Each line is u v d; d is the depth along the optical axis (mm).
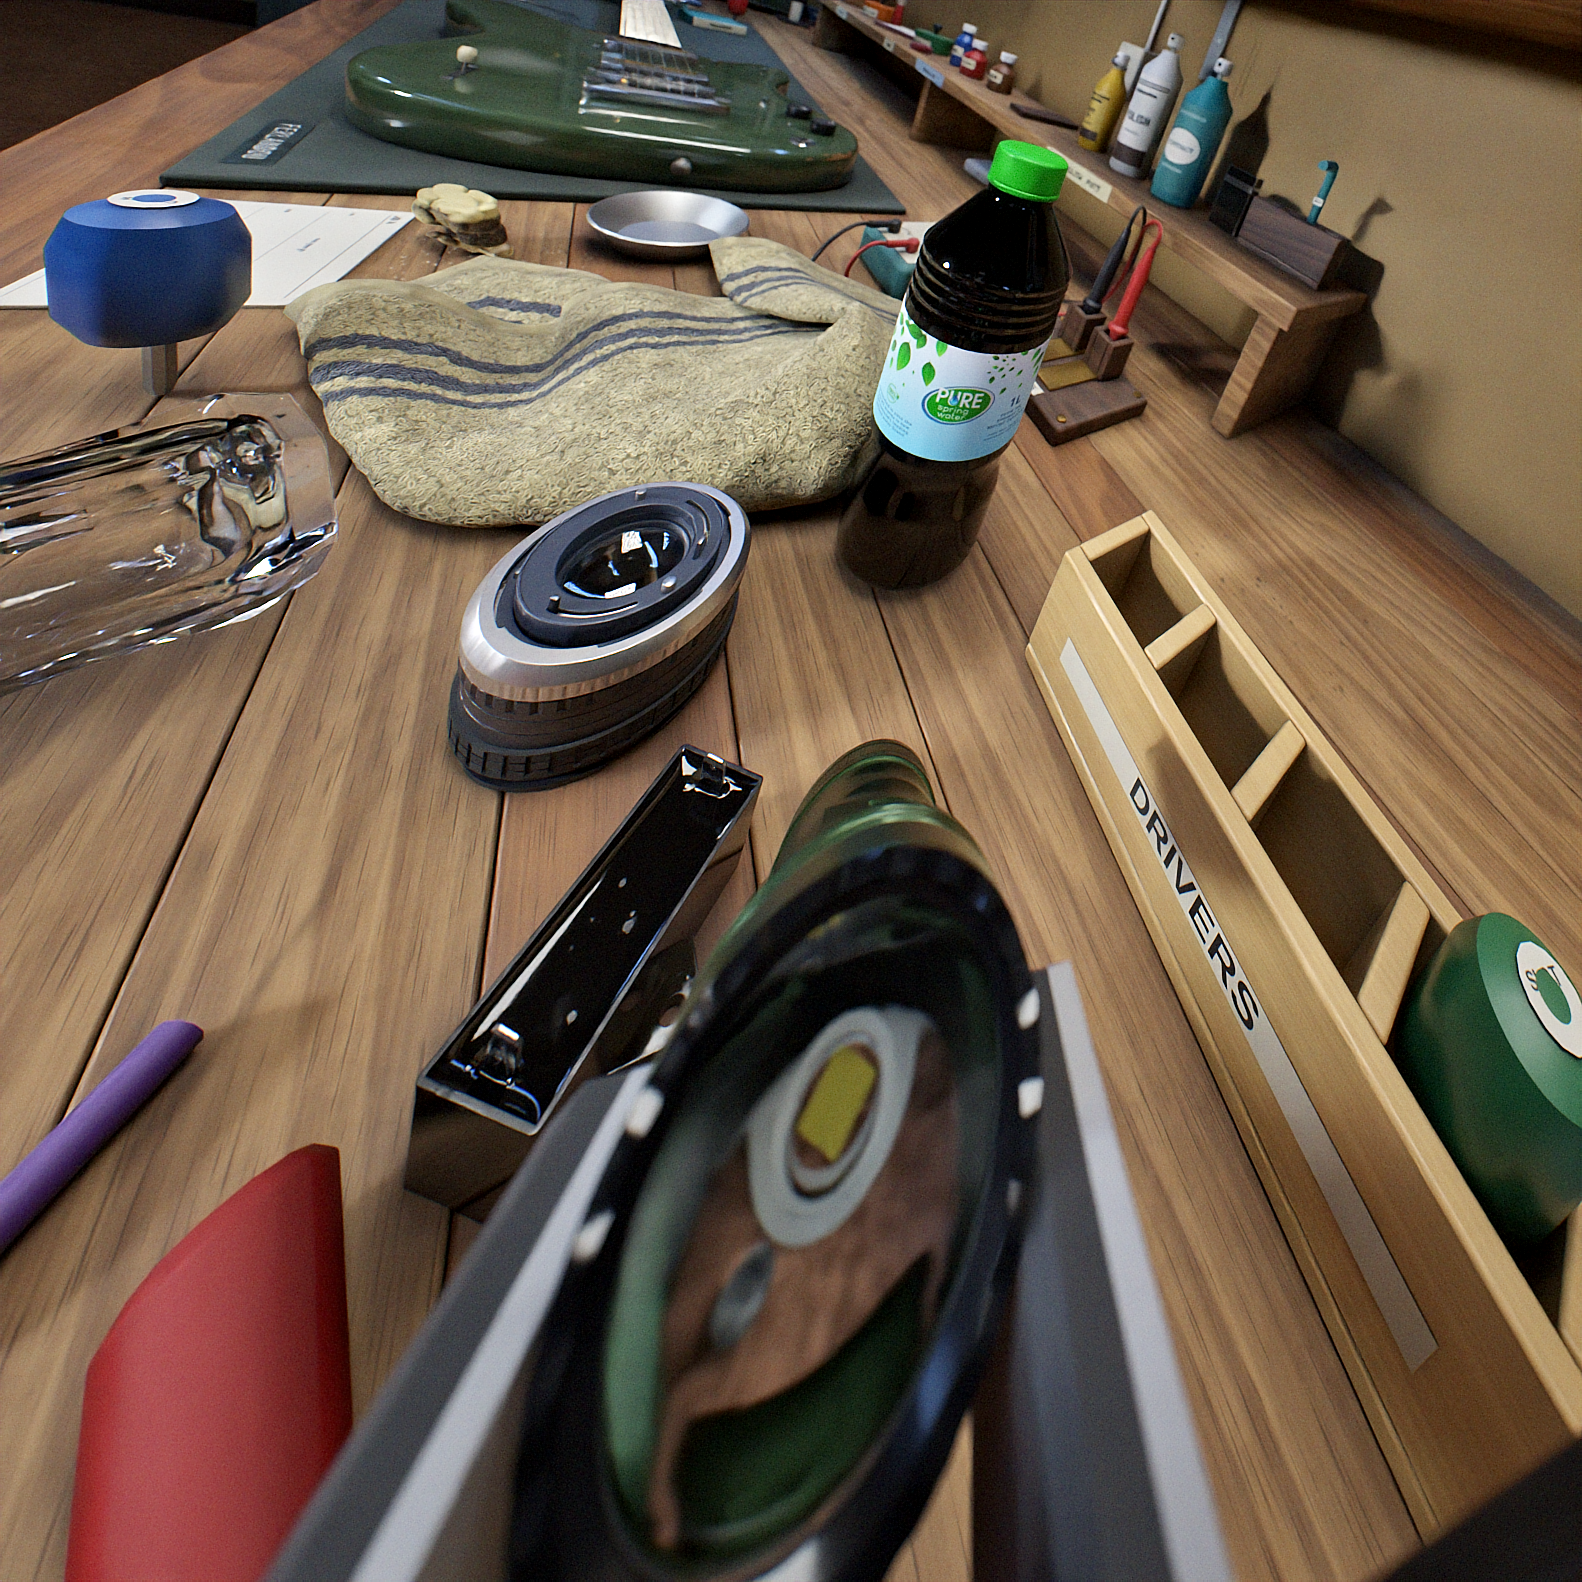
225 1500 72
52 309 174
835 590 220
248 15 2077
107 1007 106
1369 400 476
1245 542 324
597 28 775
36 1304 85
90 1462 73
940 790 177
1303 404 511
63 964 108
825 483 231
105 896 115
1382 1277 112
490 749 140
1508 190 420
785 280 333
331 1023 112
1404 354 460
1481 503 413
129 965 110
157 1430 74
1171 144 524
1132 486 333
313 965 116
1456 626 323
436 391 220
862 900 52
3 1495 76
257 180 300
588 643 147
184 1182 95
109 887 116
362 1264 95
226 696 144
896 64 1280
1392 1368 110
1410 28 483
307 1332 82
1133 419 395
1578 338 383
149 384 195
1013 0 948
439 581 180
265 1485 73
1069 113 808
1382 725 250
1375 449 468
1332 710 248
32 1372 82
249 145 320
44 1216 90
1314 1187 124
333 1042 110
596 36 607
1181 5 674
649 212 400
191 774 132
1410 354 457
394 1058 111
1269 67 578
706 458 214
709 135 469
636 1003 115
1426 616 321
